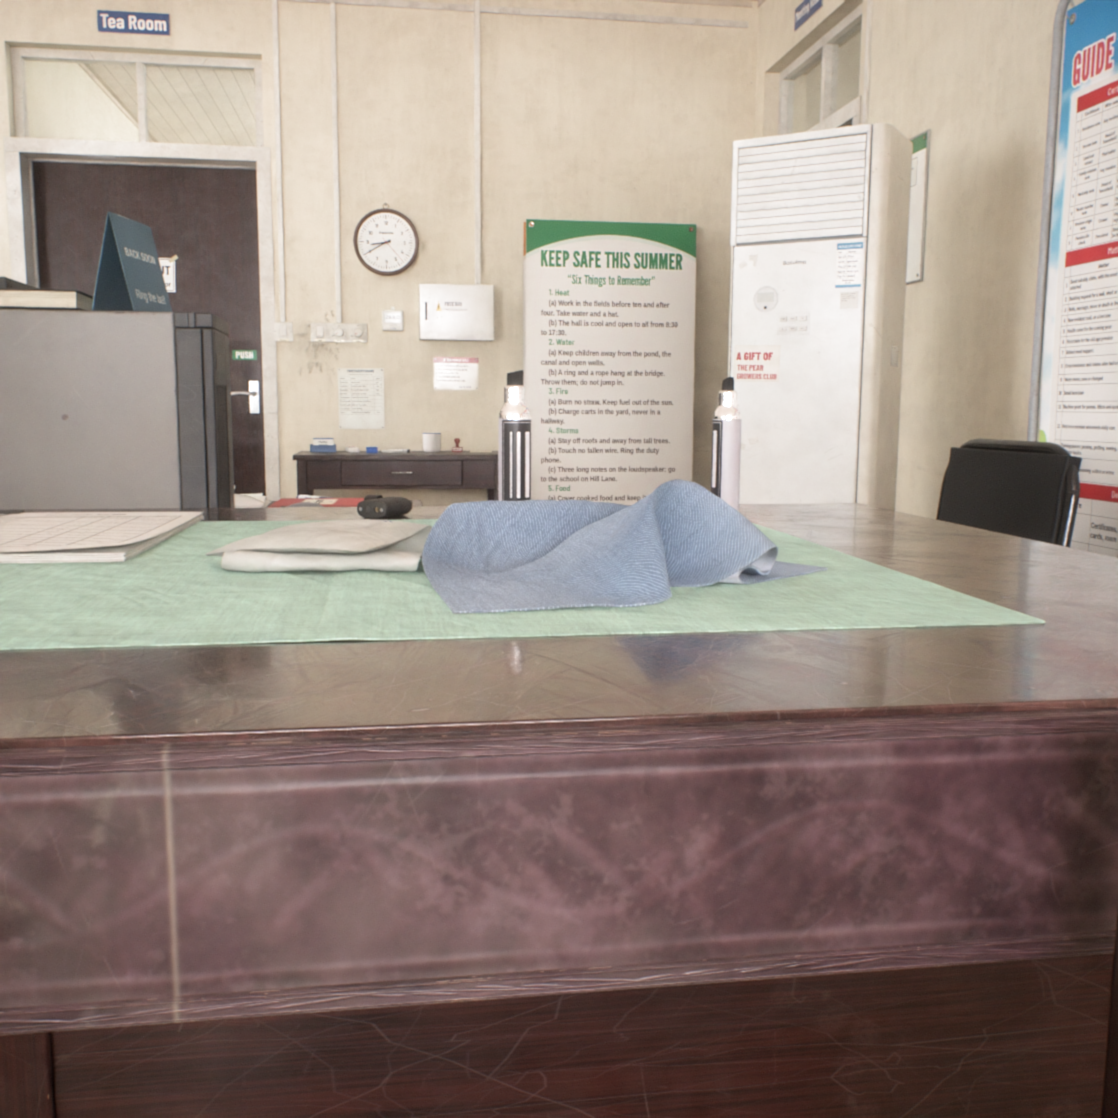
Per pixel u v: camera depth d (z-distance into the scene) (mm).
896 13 3704
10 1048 488
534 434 5059
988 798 418
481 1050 528
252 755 373
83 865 371
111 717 391
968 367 3274
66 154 4756
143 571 725
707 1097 550
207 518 1071
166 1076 507
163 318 1170
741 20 5071
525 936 398
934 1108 570
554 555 715
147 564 756
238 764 372
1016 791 419
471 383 5109
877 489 3077
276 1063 514
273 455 5016
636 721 397
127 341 1167
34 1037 489
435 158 4952
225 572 722
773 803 405
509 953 398
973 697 425
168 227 4973
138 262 1203
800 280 3057
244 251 5035
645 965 405
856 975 553
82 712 397
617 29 4994
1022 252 2986
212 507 1205
